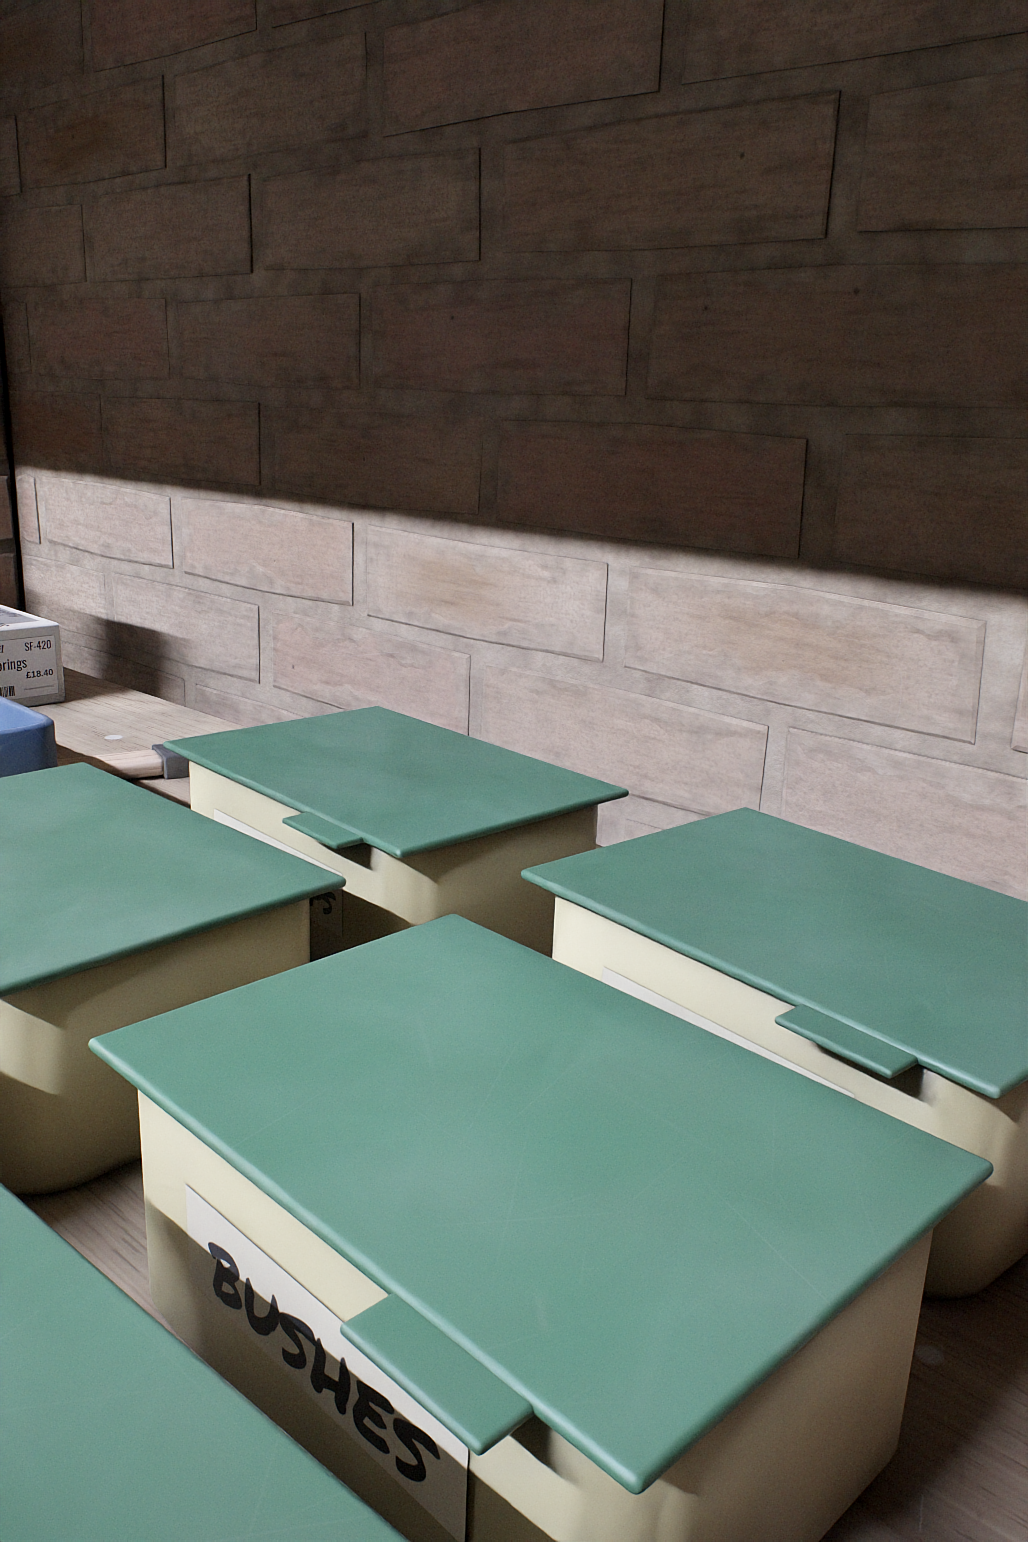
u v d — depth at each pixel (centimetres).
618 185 64.8
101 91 94.2
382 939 29.9
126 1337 17.1
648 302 65.2
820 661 62.3
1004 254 52.7
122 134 93.3
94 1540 14.1
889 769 60.8
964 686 57.5
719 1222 20.0
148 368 97.2
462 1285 18.4
